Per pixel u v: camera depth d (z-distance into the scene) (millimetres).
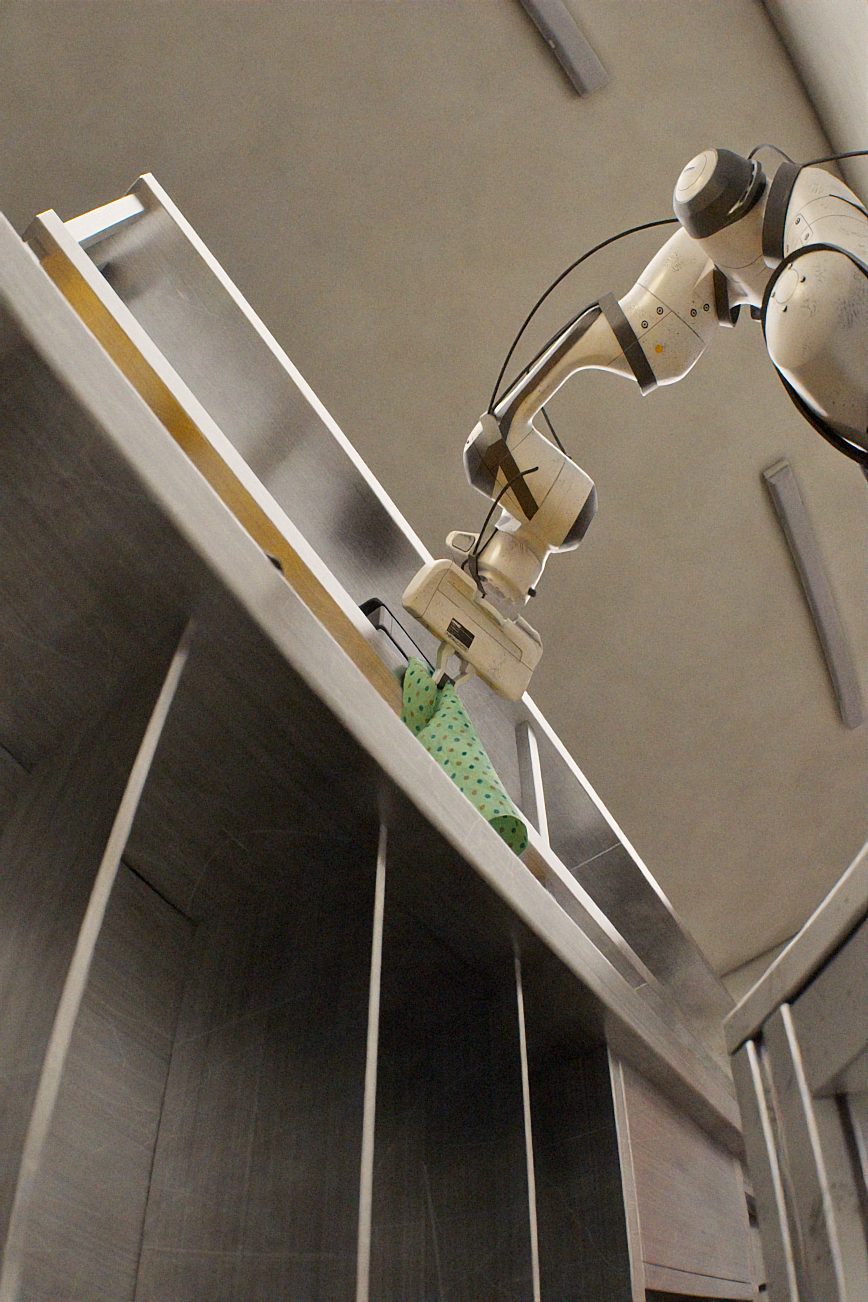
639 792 3125
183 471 308
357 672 374
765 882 3510
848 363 403
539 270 2021
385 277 2037
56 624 316
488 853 417
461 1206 350
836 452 2282
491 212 1932
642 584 2582
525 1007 481
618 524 2460
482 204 1919
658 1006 1352
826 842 3367
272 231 1952
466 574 950
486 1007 435
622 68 1678
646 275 789
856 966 202
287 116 1768
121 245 917
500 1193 343
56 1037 170
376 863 362
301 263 2008
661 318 774
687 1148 571
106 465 276
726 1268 525
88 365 272
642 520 2450
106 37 1572
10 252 246
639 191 1877
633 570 2553
